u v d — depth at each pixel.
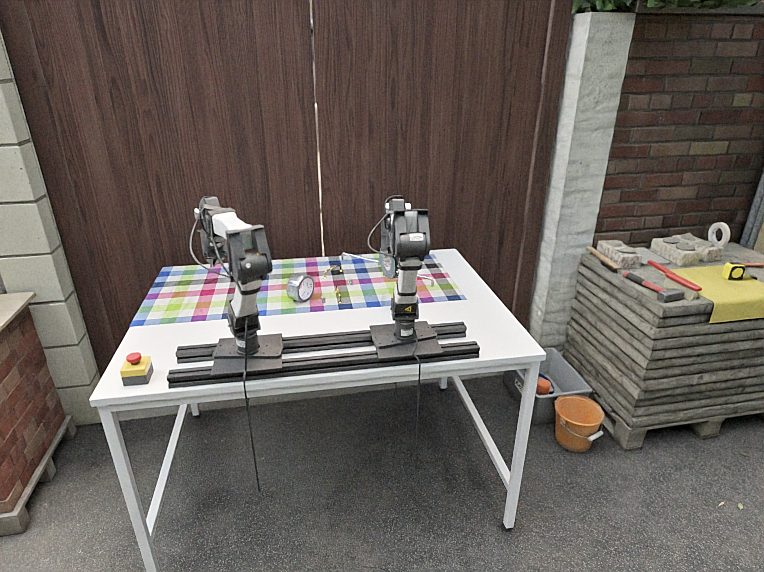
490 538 1.886
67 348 2.279
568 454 2.277
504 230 2.612
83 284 2.292
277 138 2.203
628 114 2.331
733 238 2.752
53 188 2.100
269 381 1.434
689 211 2.623
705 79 2.331
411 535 1.899
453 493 2.080
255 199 2.296
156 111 2.068
